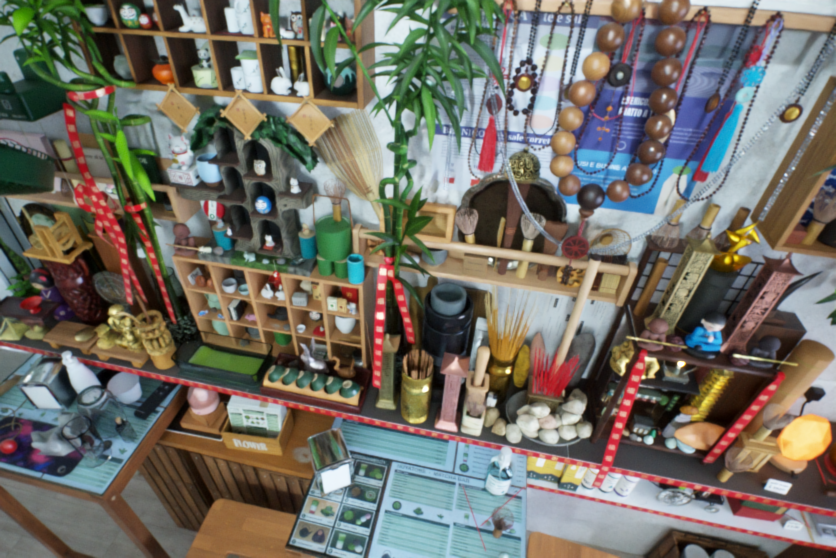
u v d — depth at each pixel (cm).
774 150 92.5
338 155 113.5
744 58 83.9
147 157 123.5
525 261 115.5
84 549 212.6
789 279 89.8
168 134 112.3
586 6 76.4
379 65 82.5
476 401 123.2
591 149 100.3
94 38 102.0
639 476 121.3
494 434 128.3
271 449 150.2
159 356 139.8
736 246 94.1
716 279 97.6
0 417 145.9
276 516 154.3
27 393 141.1
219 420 155.9
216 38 92.8
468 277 119.1
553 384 123.0
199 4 98.9
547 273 117.6
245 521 152.8
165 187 122.1
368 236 118.0
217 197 116.5
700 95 89.2
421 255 125.9
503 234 117.4
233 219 122.3
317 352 147.5
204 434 155.1
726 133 83.1
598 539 206.8
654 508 147.6
